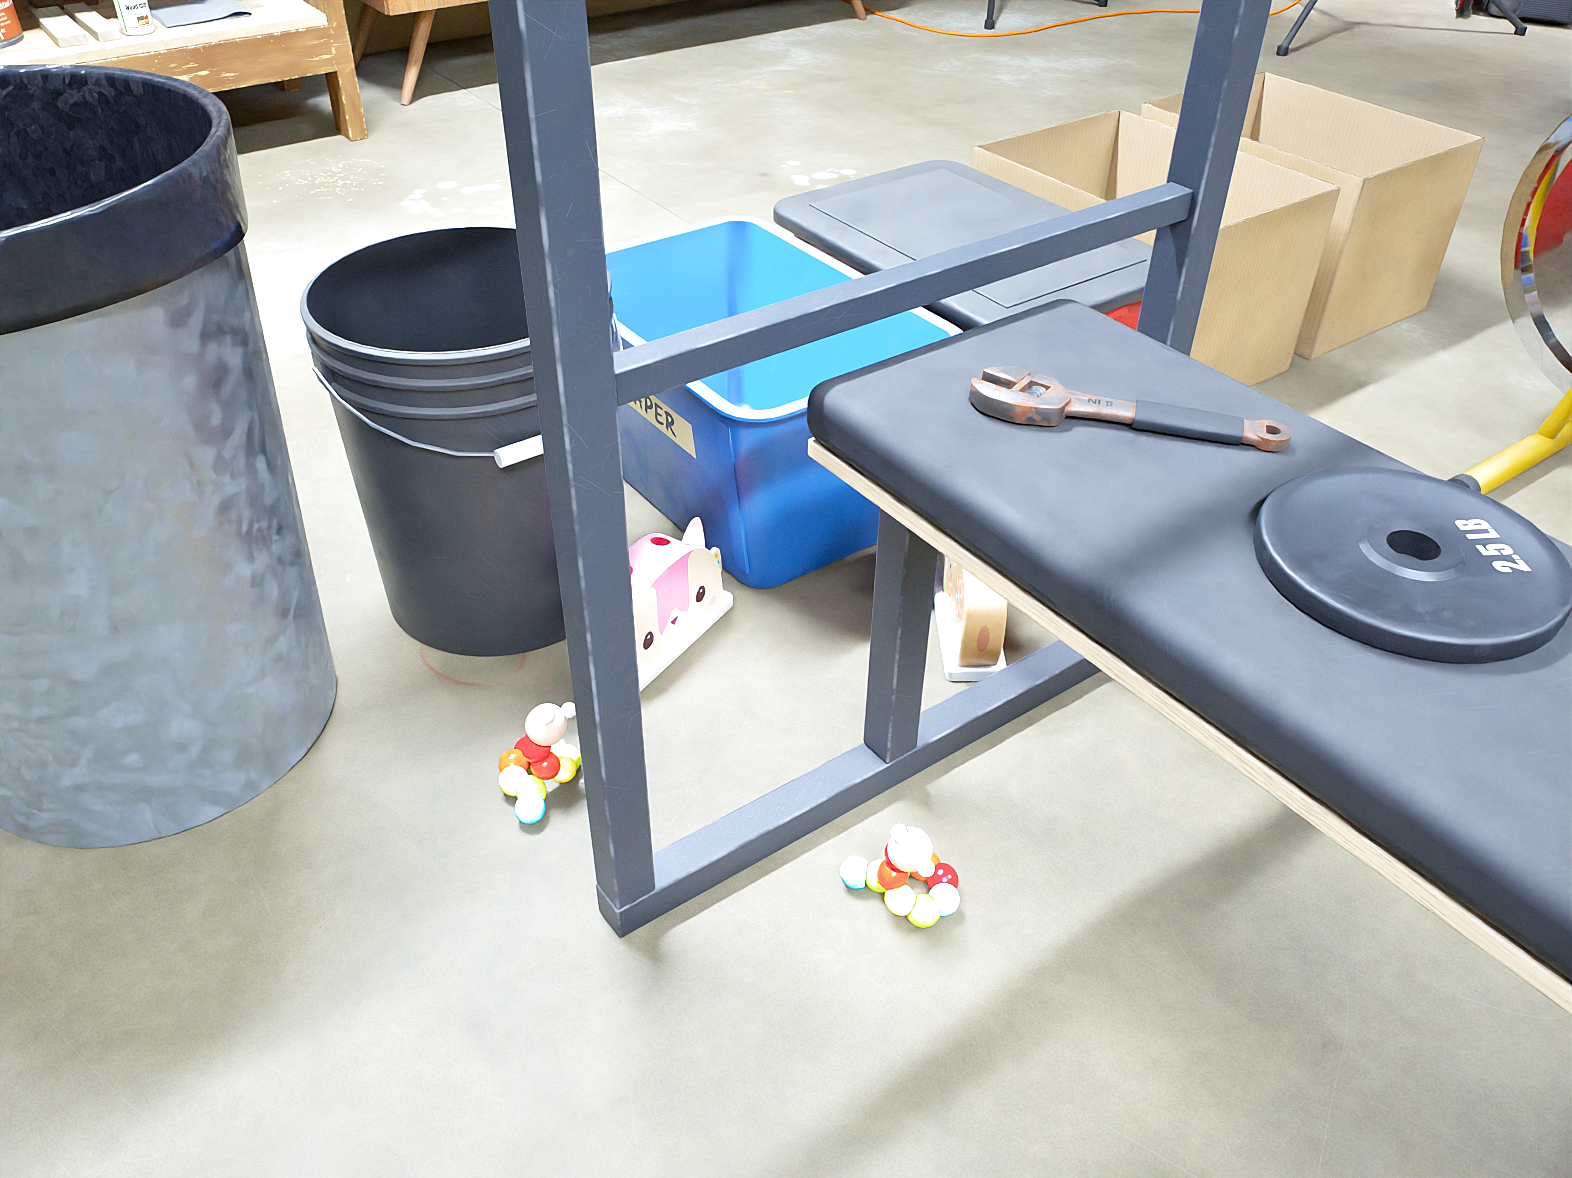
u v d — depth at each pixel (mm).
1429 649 634
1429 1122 949
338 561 1486
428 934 1074
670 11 3474
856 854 1148
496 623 1324
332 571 1471
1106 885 1123
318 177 2461
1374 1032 1009
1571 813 560
